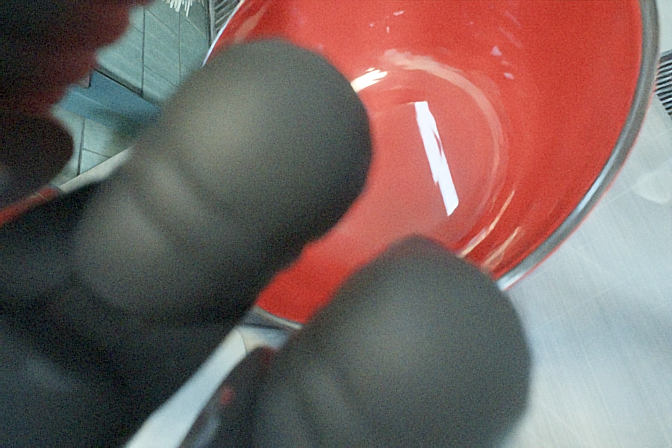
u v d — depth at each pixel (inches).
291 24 4.30
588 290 3.85
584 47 2.53
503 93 3.78
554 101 3.06
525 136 3.50
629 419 3.48
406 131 4.53
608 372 3.63
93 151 21.82
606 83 2.21
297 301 3.24
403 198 4.33
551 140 3.07
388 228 4.34
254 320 4.44
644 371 3.50
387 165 4.55
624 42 2.01
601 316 3.75
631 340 3.60
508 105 3.74
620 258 3.78
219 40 3.91
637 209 3.81
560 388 3.79
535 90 3.34
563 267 4.02
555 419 3.75
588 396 3.66
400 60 4.66
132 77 26.43
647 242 3.71
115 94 21.64
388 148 4.60
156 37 30.33
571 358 3.80
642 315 3.60
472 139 4.05
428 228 4.08
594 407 3.62
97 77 20.80
